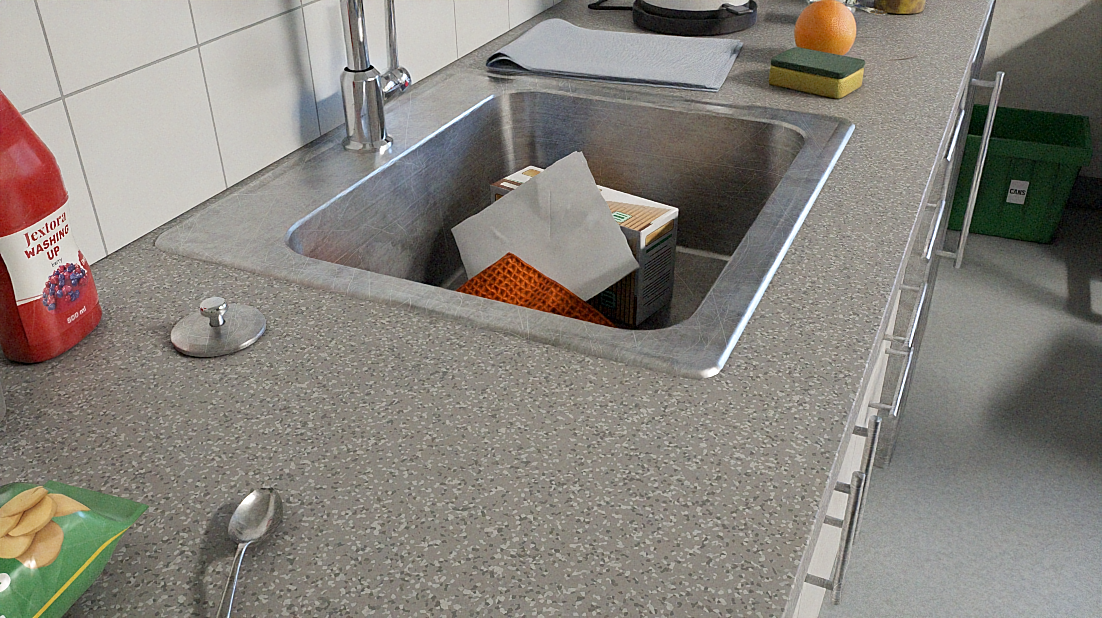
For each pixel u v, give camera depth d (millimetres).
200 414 637
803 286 764
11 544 452
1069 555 1736
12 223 641
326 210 908
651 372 668
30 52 726
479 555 525
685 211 1160
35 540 459
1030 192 2675
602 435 610
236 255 820
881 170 954
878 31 1367
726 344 689
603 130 1163
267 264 805
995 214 2750
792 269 788
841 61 1149
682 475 577
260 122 970
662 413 628
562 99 1170
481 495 565
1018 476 1917
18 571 447
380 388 658
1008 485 1895
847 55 1275
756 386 652
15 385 670
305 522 549
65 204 684
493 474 581
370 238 978
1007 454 1974
